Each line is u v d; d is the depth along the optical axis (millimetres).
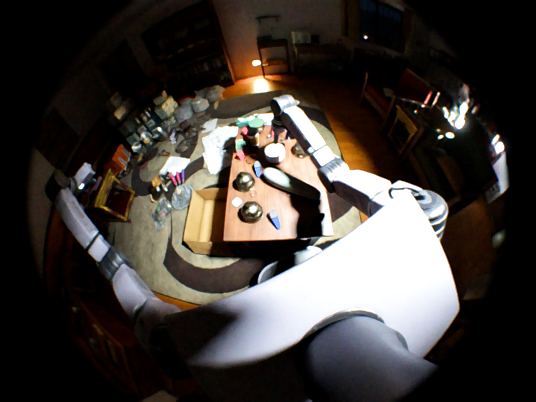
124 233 1423
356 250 107
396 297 80
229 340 88
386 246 102
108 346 382
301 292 100
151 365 592
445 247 791
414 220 105
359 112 1742
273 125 559
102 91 1709
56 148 815
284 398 51
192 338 89
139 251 1283
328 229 612
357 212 1157
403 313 71
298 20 1473
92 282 1019
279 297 101
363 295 90
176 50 1814
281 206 690
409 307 71
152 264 1201
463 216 814
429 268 80
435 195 142
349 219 1145
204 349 83
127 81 1864
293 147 814
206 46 1917
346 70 2022
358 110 1766
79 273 1060
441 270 74
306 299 97
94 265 1276
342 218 1159
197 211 1277
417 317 63
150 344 109
